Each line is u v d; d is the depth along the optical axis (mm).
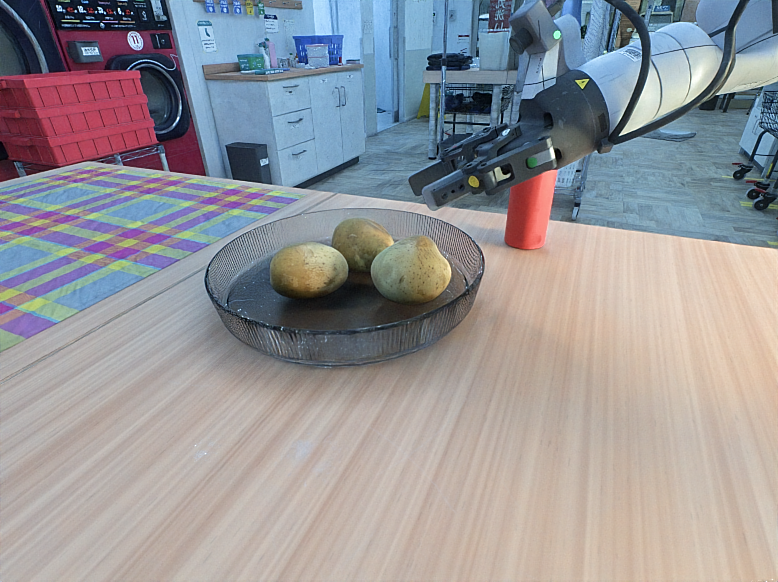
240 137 3090
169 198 821
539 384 362
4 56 2305
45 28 2016
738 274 517
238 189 862
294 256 432
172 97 2729
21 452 314
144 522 266
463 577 234
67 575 240
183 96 2760
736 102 6503
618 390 354
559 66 396
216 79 2932
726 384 357
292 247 441
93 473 297
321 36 3410
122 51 2424
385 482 286
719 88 373
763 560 238
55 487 288
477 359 392
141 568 242
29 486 290
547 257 568
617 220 2746
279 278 430
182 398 358
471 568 238
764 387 353
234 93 2935
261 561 244
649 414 331
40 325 456
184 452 311
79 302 495
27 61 2012
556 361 387
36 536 260
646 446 306
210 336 433
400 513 267
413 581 233
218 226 690
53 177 976
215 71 3023
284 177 3135
